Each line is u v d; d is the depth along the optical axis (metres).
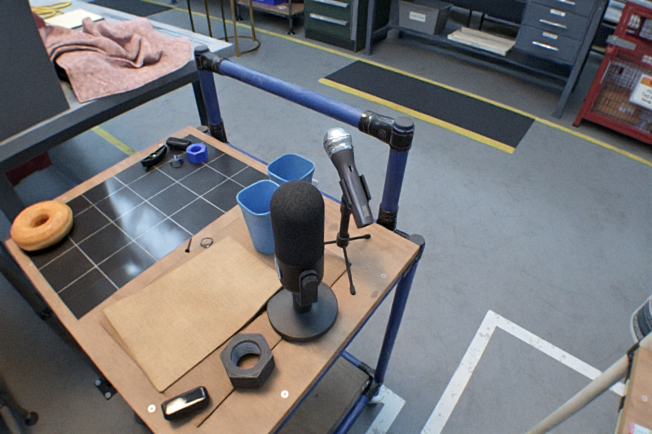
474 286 1.548
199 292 0.522
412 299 1.495
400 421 1.166
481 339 1.376
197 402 0.402
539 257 1.669
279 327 0.476
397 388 1.242
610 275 1.601
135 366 0.449
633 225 1.838
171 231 0.611
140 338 0.468
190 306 0.505
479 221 1.825
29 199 1.369
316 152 2.202
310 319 0.486
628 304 1.490
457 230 1.777
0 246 1.024
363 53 3.321
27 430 1.071
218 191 0.685
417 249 0.601
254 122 2.424
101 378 1.155
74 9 1.296
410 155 2.207
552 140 2.390
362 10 3.111
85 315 0.495
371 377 1.034
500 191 1.994
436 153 2.229
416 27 3.213
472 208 1.891
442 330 1.401
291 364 0.460
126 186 0.689
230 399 0.427
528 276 1.591
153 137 2.278
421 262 1.632
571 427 1.144
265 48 3.355
